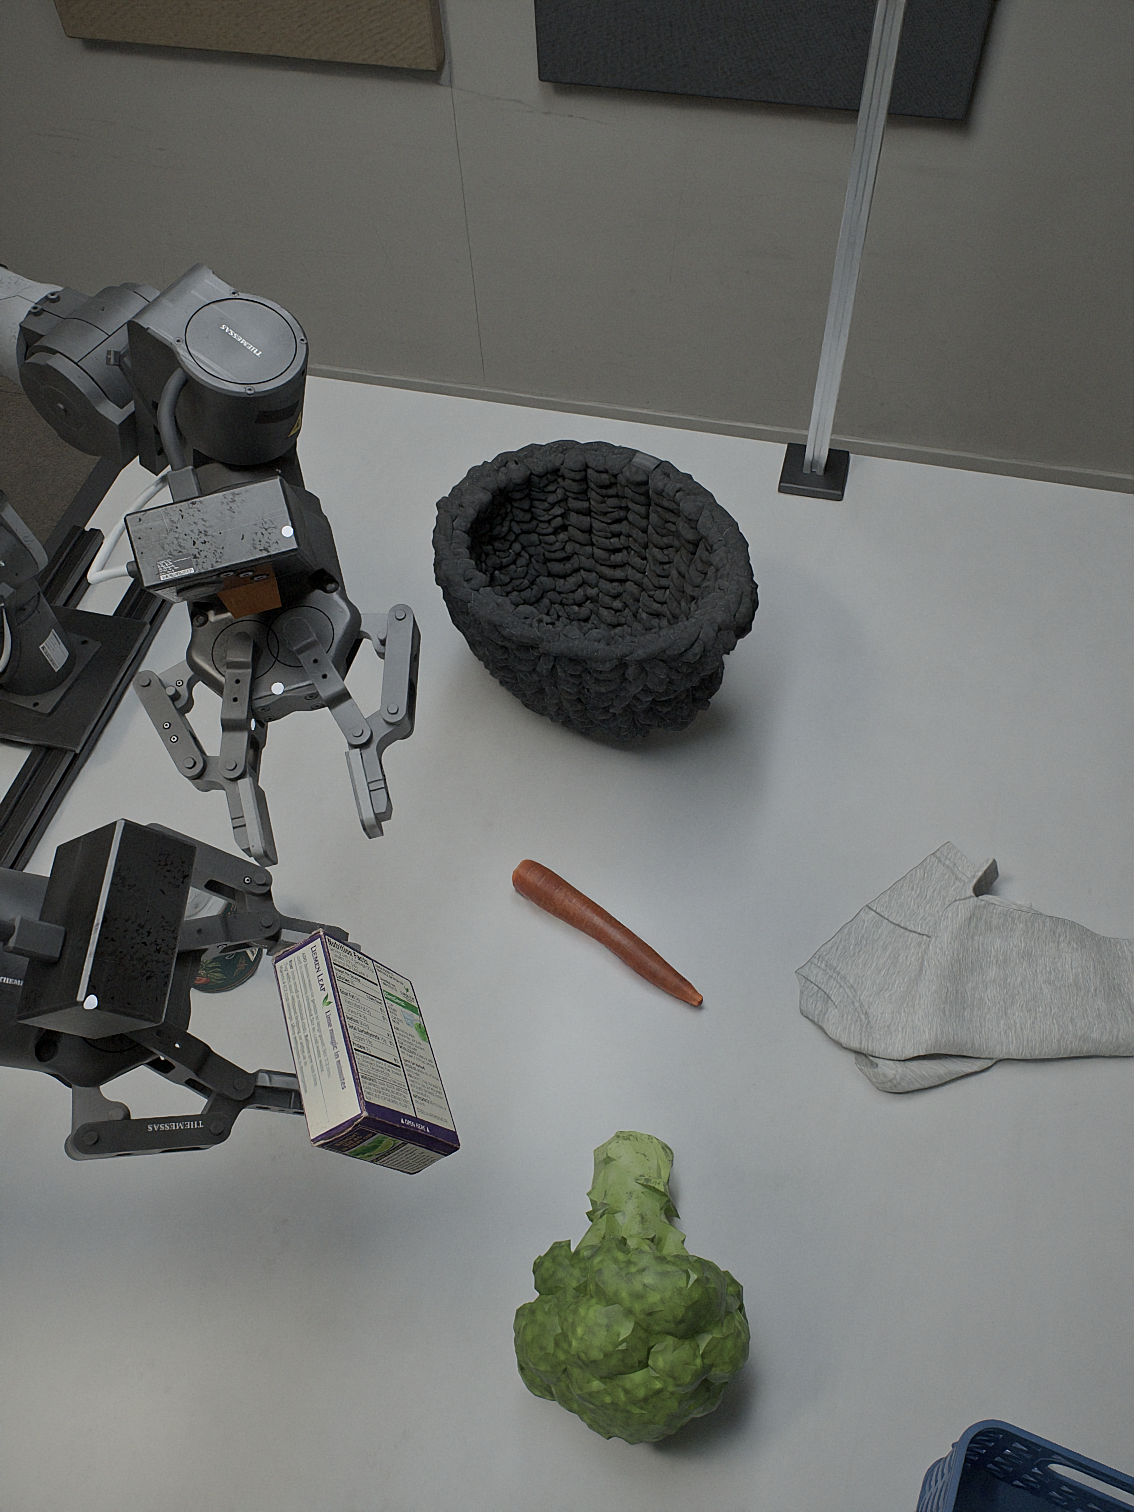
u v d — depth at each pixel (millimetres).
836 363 1084
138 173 2141
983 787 1001
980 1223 814
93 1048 488
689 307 2093
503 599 879
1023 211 1822
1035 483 1190
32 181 2209
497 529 989
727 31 1671
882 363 2091
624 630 1050
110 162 2137
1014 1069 871
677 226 1977
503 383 2326
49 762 1011
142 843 435
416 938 944
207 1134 495
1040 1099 858
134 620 1086
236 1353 786
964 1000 878
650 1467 743
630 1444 750
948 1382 763
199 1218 834
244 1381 777
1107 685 1054
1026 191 1797
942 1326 780
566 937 940
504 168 1967
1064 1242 806
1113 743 1020
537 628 862
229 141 2047
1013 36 1635
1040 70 1661
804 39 1655
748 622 892
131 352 567
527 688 918
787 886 958
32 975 433
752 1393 763
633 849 981
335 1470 748
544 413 1271
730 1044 889
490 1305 797
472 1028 902
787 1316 787
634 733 963
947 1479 653
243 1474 749
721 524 918
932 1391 760
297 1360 783
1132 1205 817
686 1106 865
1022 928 904
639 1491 736
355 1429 760
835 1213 821
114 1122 481
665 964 907
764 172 1869
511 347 2253
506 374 2307
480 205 2032
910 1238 810
